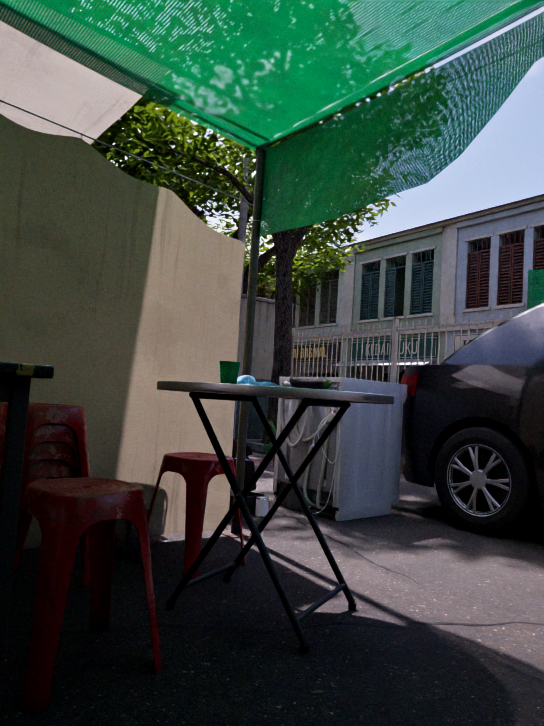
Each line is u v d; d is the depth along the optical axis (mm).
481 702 1356
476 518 3276
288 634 1683
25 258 2320
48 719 1174
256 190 3006
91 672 1382
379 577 2310
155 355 2663
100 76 2921
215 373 2843
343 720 1241
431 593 2148
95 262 2509
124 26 2180
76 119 3406
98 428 2495
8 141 2287
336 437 3430
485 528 3222
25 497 1395
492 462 3296
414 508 3999
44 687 1210
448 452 3461
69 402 2422
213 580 2138
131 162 8661
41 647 1228
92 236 2500
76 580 2041
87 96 3121
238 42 2162
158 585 2043
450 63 2103
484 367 3361
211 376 2826
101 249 2527
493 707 1336
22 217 2317
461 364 3504
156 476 2658
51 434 1937
